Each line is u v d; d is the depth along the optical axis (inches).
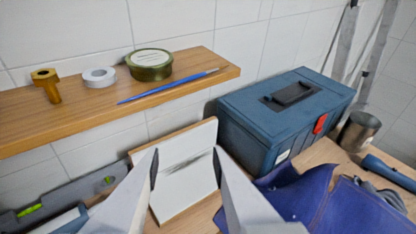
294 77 28.29
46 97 13.19
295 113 22.34
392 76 49.84
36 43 13.30
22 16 12.29
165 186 20.92
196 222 19.22
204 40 20.84
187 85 15.15
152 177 5.35
